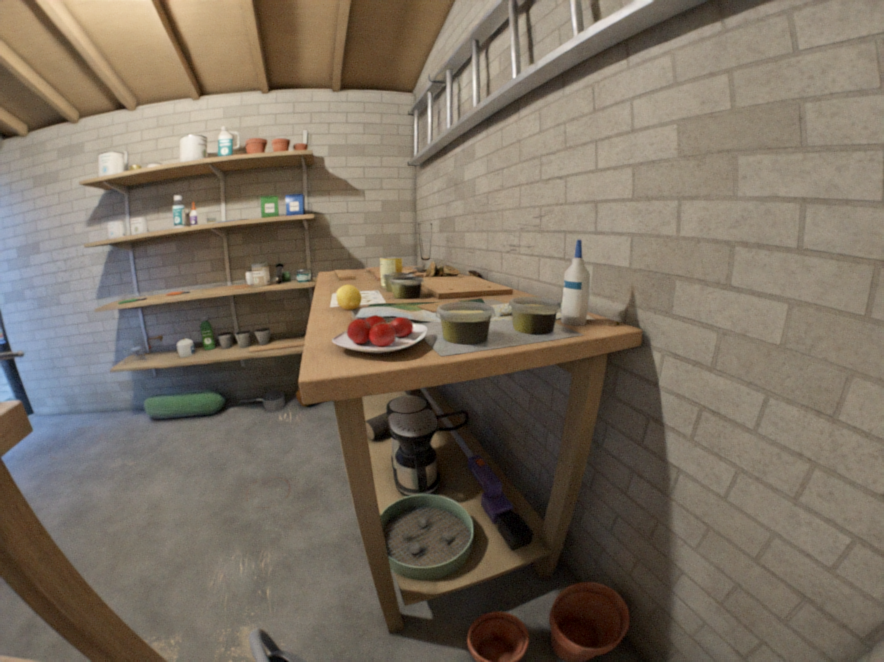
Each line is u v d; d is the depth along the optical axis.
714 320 0.464
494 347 0.516
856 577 0.193
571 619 0.691
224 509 1.077
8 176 0.989
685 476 0.521
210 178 1.605
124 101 1.173
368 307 0.801
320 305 0.849
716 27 0.320
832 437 0.271
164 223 1.561
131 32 0.828
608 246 0.687
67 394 1.481
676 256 0.525
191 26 0.955
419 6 1.187
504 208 1.091
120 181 1.261
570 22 0.616
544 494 1.014
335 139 1.816
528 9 0.742
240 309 1.878
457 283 1.068
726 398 0.446
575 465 0.716
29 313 1.261
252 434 1.632
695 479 0.498
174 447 1.412
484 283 1.066
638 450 0.643
